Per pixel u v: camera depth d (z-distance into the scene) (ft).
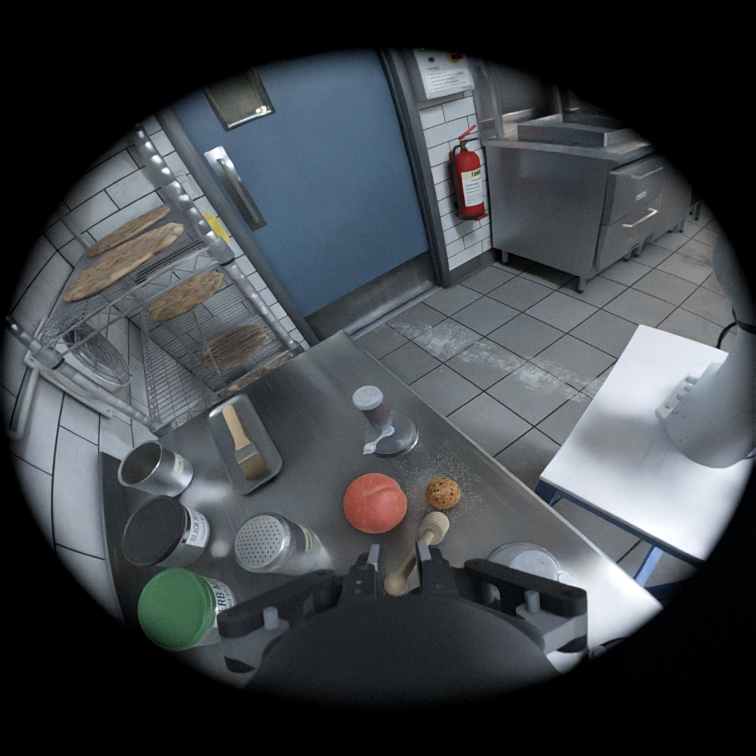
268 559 1.152
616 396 1.806
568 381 4.923
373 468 1.643
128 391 3.013
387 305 7.023
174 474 1.770
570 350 5.296
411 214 5.918
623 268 6.285
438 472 1.542
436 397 5.374
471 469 1.510
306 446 1.841
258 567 1.144
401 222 5.922
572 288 6.268
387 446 1.642
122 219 3.518
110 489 1.830
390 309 7.140
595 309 5.745
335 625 0.197
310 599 1.296
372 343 6.694
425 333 6.482
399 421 1.724
